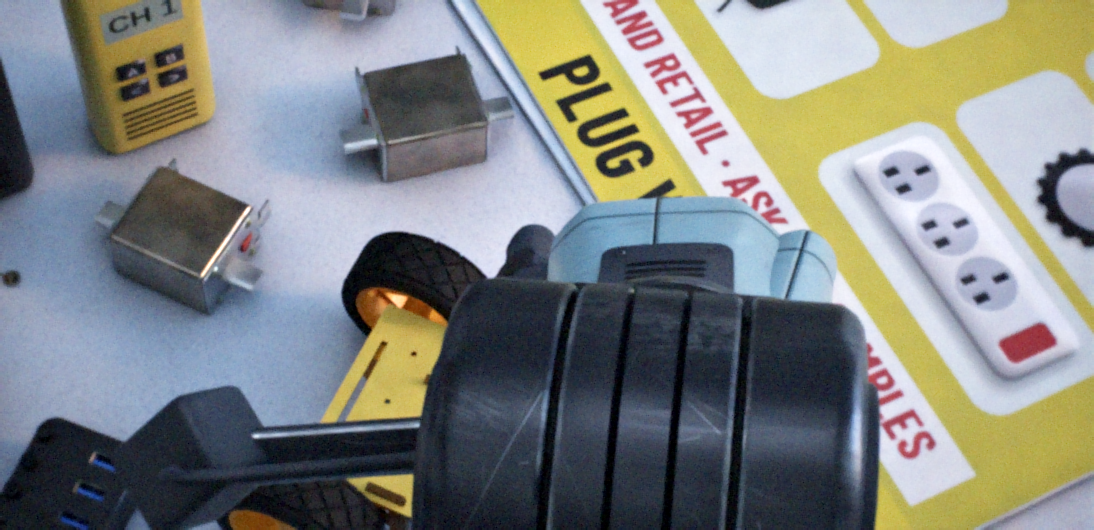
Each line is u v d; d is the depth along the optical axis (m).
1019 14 0.911
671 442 0.298
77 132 0.850
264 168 0.844
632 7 0.900
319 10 0.897
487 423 0.301
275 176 0.842
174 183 0.802
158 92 0.818
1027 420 0.786
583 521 0.297
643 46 0.887
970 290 0.820
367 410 0.726
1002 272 0.826
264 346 0.794
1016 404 0.790
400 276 0.741
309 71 0.876
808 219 0.837
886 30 0.900
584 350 0.307
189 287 0.786
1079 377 0.799
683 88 0.874
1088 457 0.777
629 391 0.301
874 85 0.881
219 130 0.855
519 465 0.298
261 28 0.889
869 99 0.876
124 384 0.780
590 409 0.300
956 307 0.815
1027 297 0.820
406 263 0.743
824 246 0.494
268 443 0.388
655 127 0.860
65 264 0.811
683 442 0.297
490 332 0.311
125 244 0.784
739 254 0.473
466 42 0.890
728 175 0.848
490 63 0.884
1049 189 0.853
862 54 0.891
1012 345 0.806
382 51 0.885
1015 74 0.890
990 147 0.865
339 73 0.876
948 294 0.819
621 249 0.475
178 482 0.367
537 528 0.299
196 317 0.800
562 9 0.897
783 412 0.298
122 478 0.386
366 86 0.837
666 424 0.298
